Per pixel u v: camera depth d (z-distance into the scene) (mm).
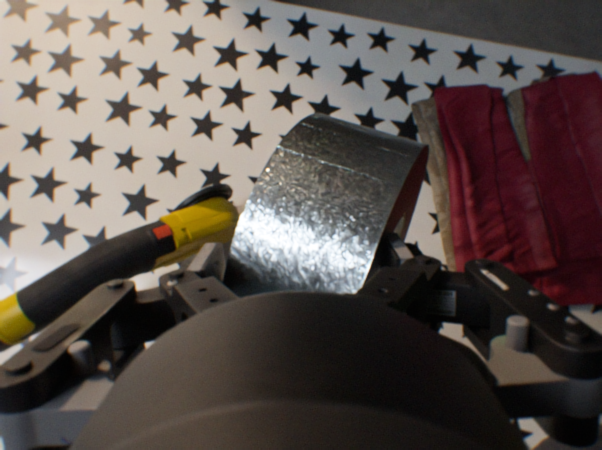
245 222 187
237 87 574
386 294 120
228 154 554
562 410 103
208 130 560
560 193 529
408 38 593
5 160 547
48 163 547
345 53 587
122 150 553
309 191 185
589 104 542
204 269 164
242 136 559
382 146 200
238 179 547
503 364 108
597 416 104
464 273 151
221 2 600
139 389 57
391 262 174
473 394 59
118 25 590
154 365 62
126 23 591
